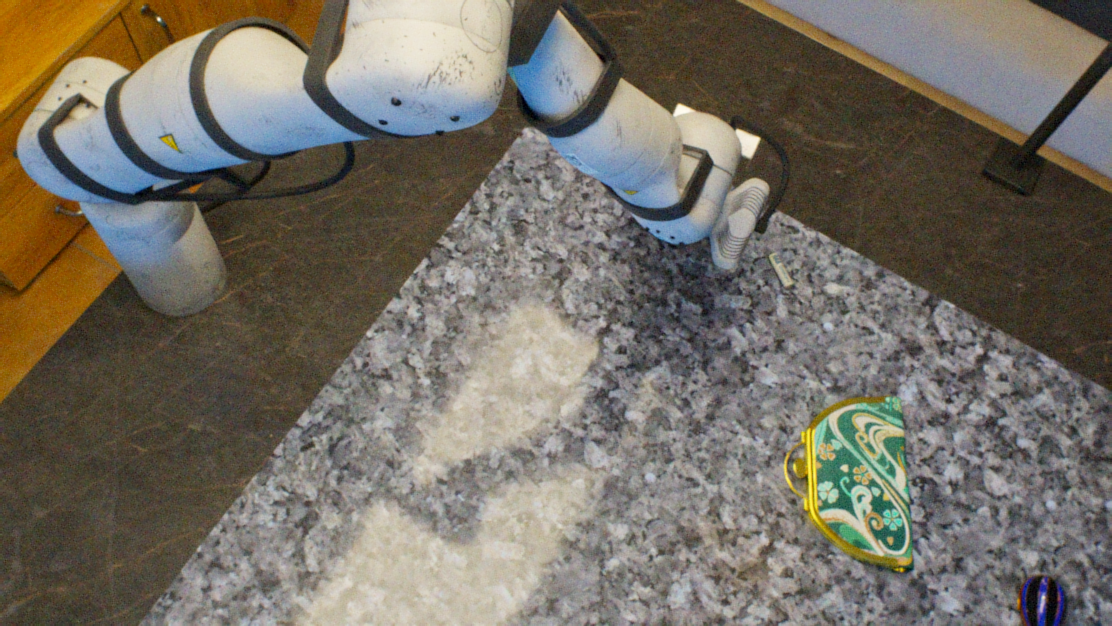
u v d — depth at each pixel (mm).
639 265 1171
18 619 966
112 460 1036
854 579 1038
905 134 1280
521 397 1092
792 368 1131
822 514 1051
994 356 1156
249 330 1105
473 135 1233
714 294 1162
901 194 1242
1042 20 1636
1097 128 1608
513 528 1033
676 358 1125
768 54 1318
